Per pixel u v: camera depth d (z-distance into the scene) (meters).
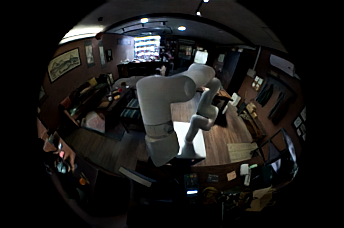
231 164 0.434
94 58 1.501
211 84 0.405
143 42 3.608
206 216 0.192
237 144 1.432
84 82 1.507
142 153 1.202
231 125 1.845
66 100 0.877
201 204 0.263
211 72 0.289
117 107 0.940
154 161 0.198
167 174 0.395
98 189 0.274
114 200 0.397
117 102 1.394
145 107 0.156
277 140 0.724
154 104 0.152
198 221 0.179
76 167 0.259
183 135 0.808
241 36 0.933
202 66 0.296
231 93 2.633
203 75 0.257
